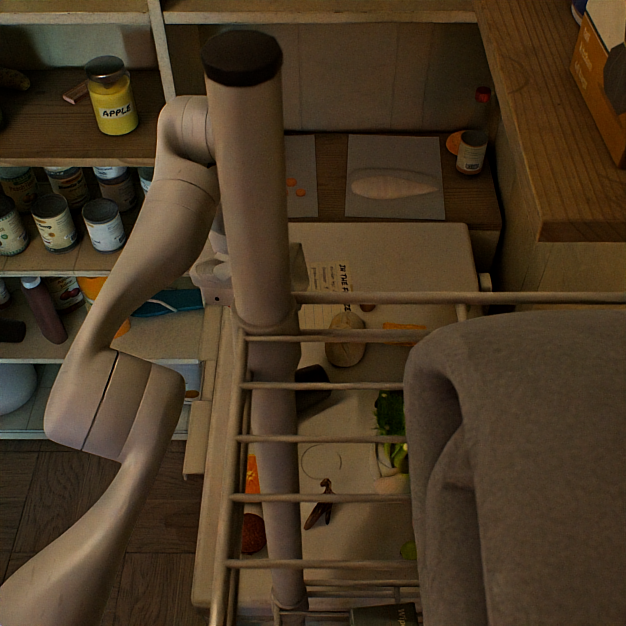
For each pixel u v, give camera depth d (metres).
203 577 0.989
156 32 1.162
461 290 1.314
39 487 2.096
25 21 1.153
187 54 1.357
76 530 0.620
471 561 0.218
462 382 0.202
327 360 1.218
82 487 2.095
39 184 1.773
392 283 1.326
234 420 0.293
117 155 1.361
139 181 1.797
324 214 1.489
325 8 1.141
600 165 0.485
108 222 1.557
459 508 0.232
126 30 1.495
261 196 0.265
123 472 0.629
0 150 1.374
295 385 0.303
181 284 1.994
